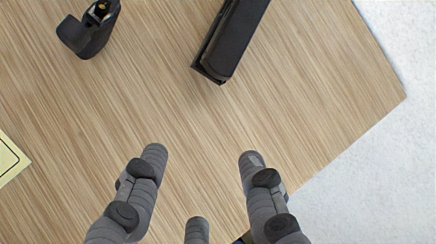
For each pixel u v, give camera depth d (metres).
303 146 0.380
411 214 0.575
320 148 0.388
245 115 0.359
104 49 0.317
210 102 0.347
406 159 0.538
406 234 0.600
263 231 0.155
